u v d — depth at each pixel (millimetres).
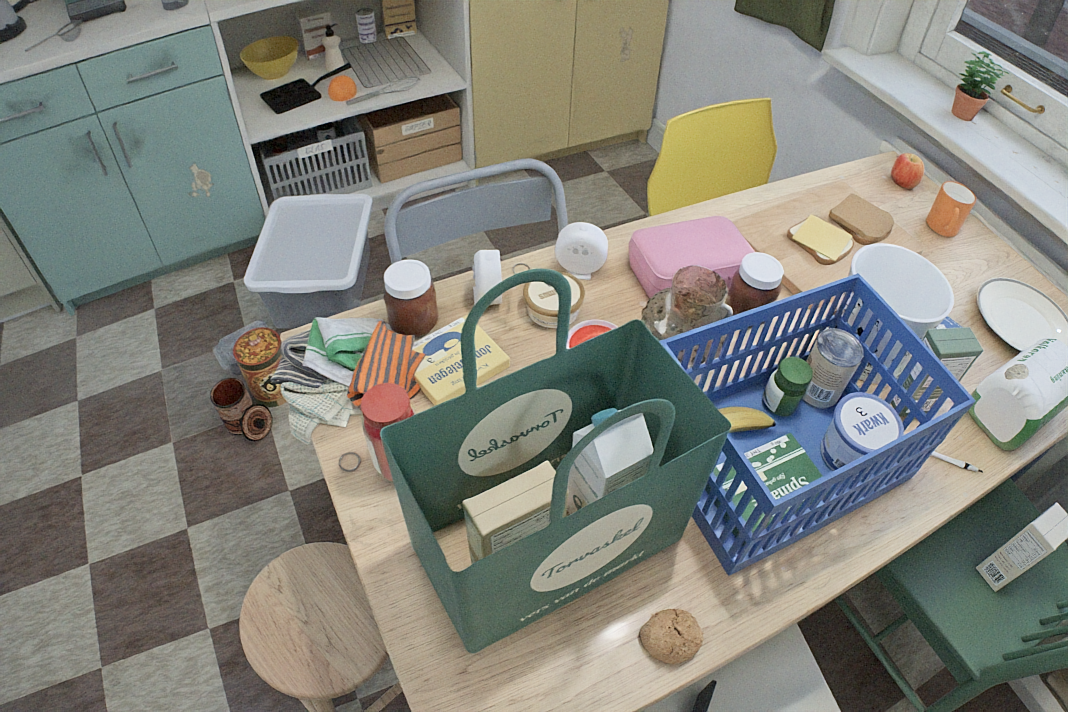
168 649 1510
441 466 815
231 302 2243
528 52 2287
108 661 1477
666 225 1223
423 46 2469
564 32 2286
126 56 1686
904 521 934
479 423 791
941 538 1240
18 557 1630
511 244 2435
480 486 900
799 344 1049
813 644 1553
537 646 827
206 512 1751
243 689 1463
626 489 676
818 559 900
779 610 855
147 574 1629
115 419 1931
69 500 1750
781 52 1993
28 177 1778
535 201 1506
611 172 2726
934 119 1490
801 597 865
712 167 1694
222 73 1863
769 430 1028
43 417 1926
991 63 1409
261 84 2300
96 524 1709
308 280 1980
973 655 1089
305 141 2635
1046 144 1421
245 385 2023
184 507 1757
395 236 1390
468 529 790
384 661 1115
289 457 1869
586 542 728
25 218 1859
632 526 770
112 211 1998
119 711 1405
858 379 1041
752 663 1099
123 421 1927
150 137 1892
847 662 1521
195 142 1978
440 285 1220
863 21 1648
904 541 914
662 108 2713
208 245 2269
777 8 1881
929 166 1603
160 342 2128
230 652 1517
